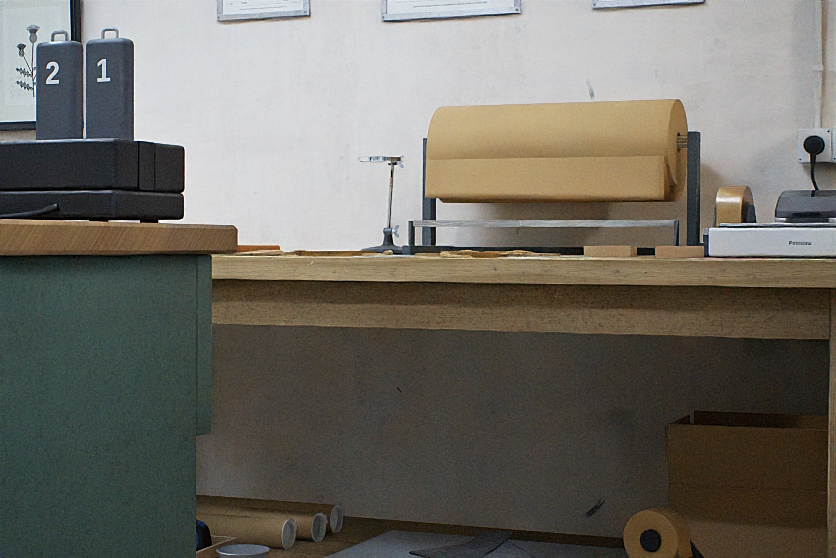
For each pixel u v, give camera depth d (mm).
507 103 3387
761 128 3175
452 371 3447
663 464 3266
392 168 3399
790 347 3160
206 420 1544
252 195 3635
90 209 1405
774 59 3162
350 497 3550
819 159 3090
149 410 1450
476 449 3428
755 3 3175
